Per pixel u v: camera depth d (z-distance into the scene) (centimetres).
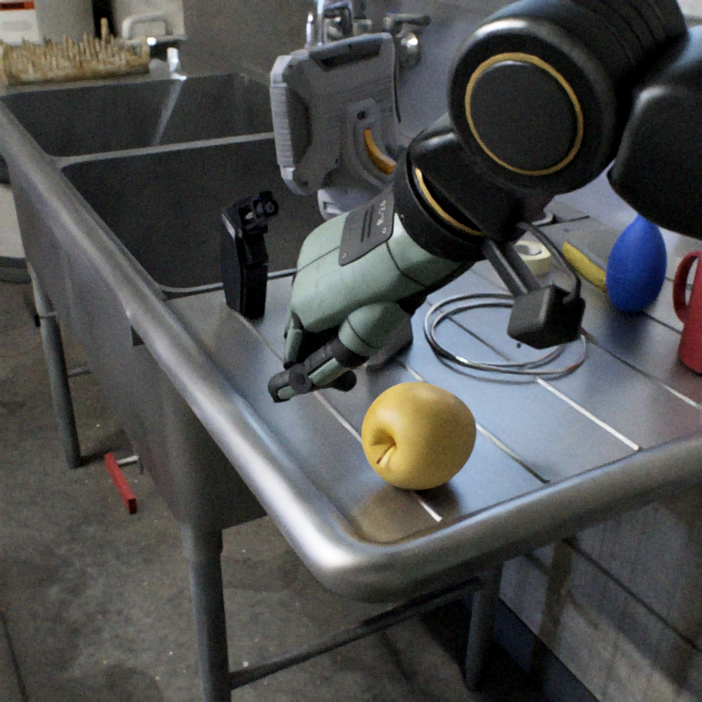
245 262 80.8
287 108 63.1
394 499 59.8
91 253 94.6
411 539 53.0
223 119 194.9
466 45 30.1
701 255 73.5
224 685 120.8
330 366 45.6
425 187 36.7
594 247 93.1
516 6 29.4
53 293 156.6
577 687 144.8
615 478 58.8
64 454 209.2
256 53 191.2
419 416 56.3
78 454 210.3
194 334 81.0
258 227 79.3
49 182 114.5
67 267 140.7
